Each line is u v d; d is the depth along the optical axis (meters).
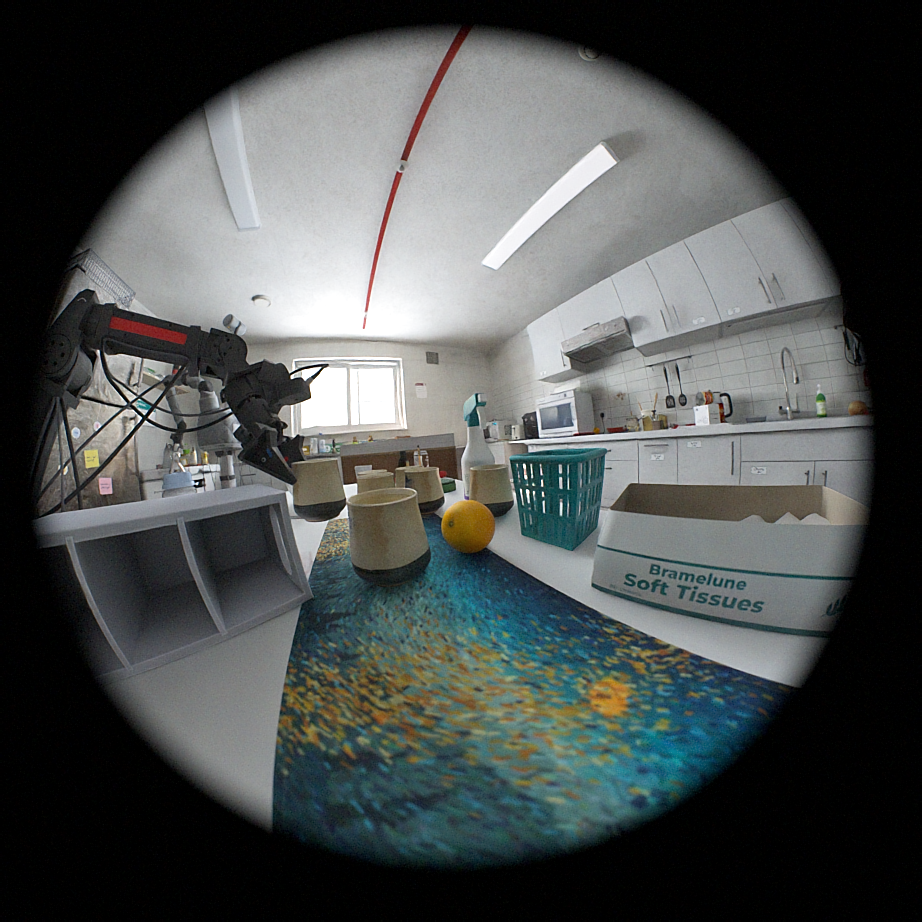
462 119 0.270
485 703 0.062
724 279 0.405
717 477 0.586
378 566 0.161
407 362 2.649
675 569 0.083
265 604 0.116
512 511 0.377
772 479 0.313
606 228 0.795
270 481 1.549
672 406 1.072
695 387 0.919
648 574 0.098
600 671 0.063
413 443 1.327
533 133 0.304
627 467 1.093
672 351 1.025
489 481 0.346
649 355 1.190
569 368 1.657
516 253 1.199
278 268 0.956
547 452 0.317
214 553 0.141
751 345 0.473
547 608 0.128
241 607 0.103
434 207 0.798
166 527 0.098
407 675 0.082
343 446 1.463
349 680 0.074
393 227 0.914
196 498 0.111
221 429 0.924
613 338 1.205
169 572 0.088
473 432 0.444
